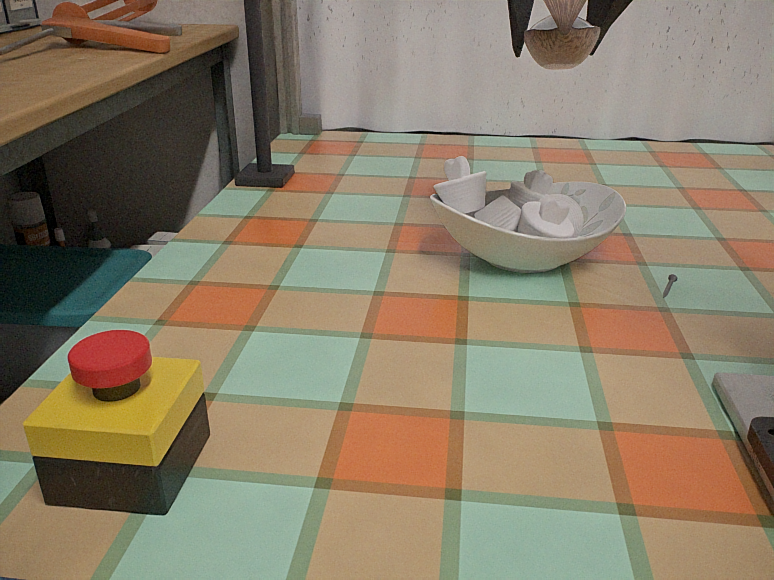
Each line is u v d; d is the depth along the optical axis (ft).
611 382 1.563
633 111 3.432
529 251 1.939
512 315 1.839
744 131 3.384
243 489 1.257
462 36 3.378
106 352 1.179
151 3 3.808
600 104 3.385
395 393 1.523
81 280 3.062
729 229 2.387
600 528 1.176
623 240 2.298
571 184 2.302
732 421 1.427
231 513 1.205
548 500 1.234
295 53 3.358
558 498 1.239
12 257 3.280
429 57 3.432
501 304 1.894
